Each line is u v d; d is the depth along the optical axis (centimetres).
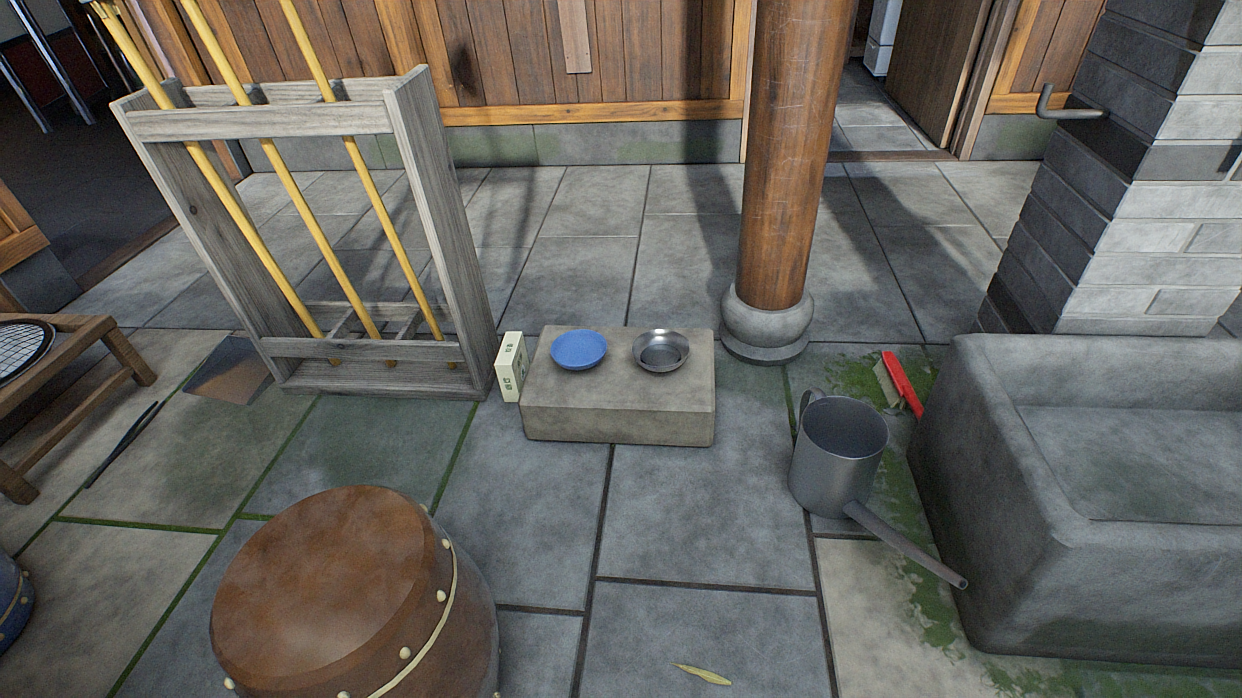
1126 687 92.0
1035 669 95.1
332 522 74.9
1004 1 214.1
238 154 283.1
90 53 392.5
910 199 225.9
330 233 234.6
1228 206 88.9
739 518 121.3
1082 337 105.0
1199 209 89.7
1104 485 98.8
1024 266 118.0
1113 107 92.7
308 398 158.3
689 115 249.1
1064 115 94.3
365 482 134.6
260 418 153.5
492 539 121.1
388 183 270.3
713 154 261.4
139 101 113.3
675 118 250.6
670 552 116.3
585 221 228.3
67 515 132.4
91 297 207.9
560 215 233.6
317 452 143.0
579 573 114.0
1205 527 74.8
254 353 175.2
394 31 241.6
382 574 68.8
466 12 233.9
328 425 149.8
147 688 101.6
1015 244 120.8
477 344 145.7
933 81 265.9
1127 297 101.3
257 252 138.4
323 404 156.1
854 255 197.0
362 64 251.9
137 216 260.9
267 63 255.8
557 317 180.2
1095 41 96.8
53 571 121.0
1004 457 89.3
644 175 258.7
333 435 146.9
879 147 267.2
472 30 238.2
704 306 179.9
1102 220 94.8
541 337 150.3
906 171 245.6
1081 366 105.9
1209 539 73.5
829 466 110.3
